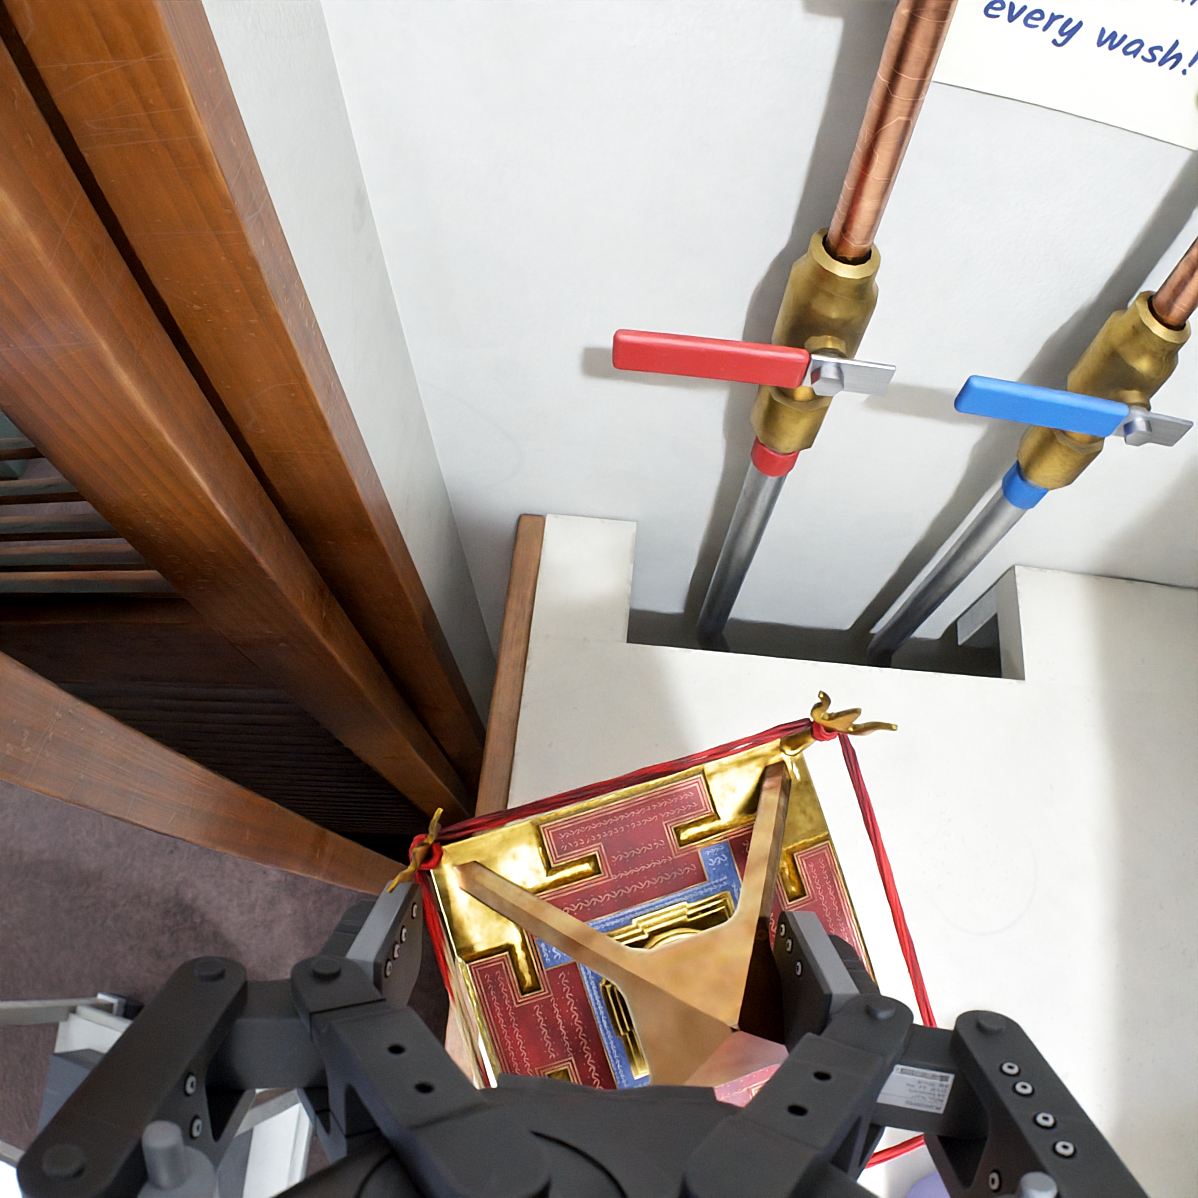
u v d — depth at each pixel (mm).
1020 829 449
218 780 292
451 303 358
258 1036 118
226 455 280
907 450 421
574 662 489
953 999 414
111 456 243
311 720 573
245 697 514
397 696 565
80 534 298
